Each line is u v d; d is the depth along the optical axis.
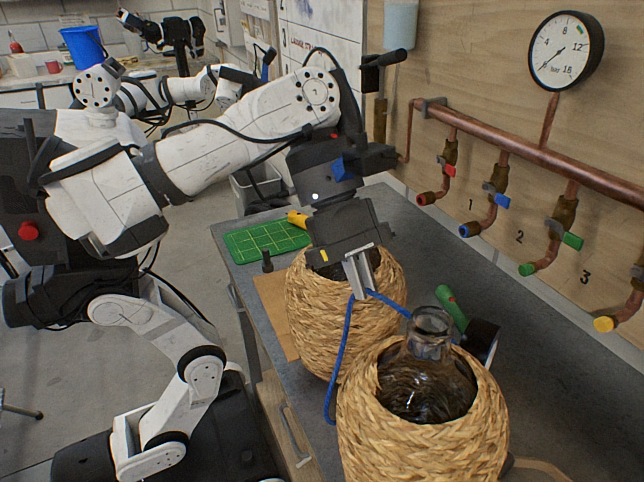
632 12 0.561
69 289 0.999
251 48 2.460
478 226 0.823
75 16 3.419
